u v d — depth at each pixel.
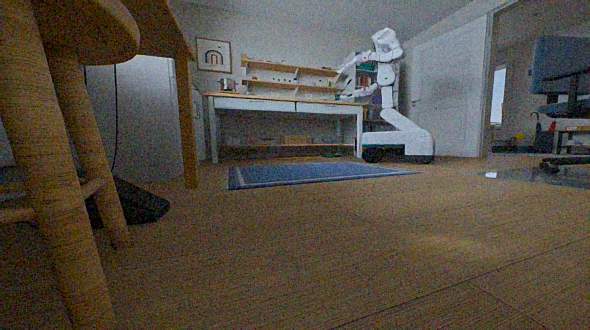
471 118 2.257
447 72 2.443
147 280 0.257
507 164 1.542
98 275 0.180
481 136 2.225
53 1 0.176
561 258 0.296
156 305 0.216
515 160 1.868
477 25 2.155
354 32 2.852
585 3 2.287
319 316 0.200
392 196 0.650
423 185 0.813
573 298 0.220
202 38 2.277
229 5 2.273
